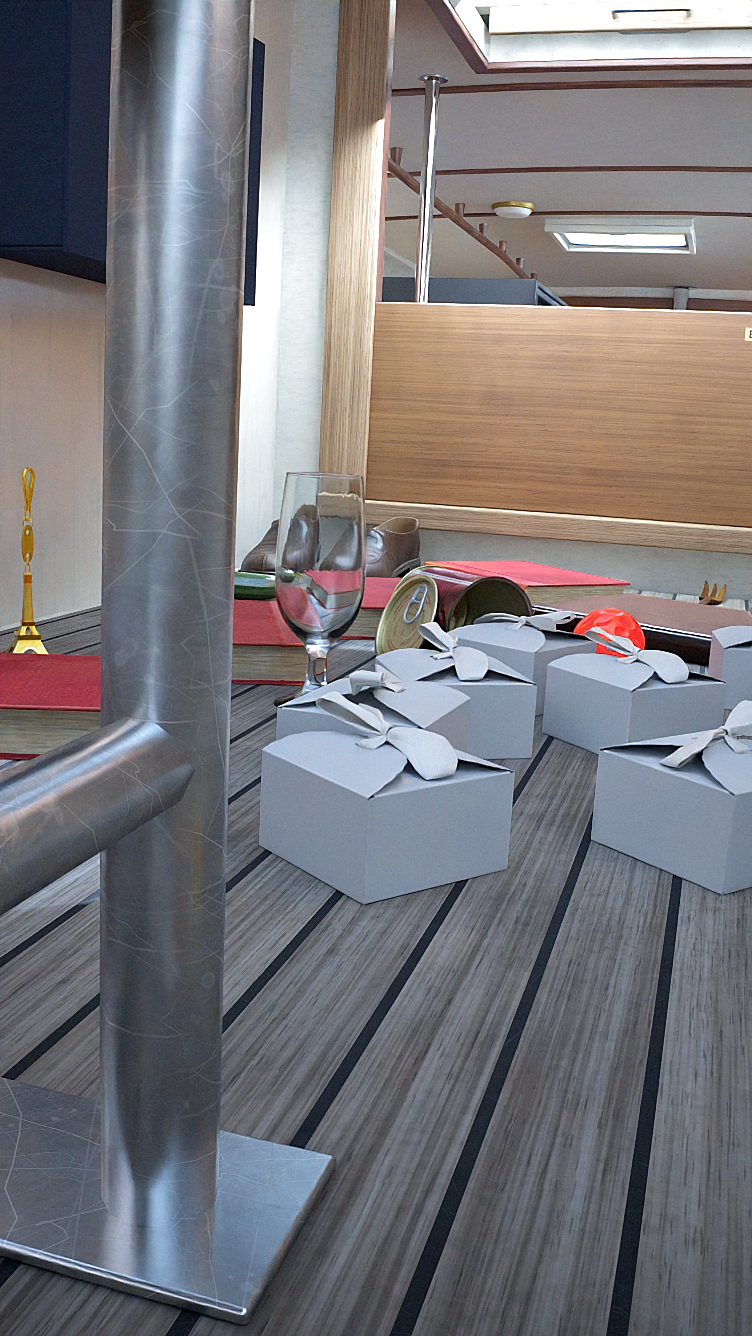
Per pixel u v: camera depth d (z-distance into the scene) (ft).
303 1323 0.923
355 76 5.693
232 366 0.894
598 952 1.642
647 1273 0.998
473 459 5.908
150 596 0.896
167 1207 0.999
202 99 0.832
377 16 5.612
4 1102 1.176
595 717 2.683
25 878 0.709
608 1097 1.275
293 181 5.973
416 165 11.018
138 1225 1.002
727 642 3.235
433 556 6.101
